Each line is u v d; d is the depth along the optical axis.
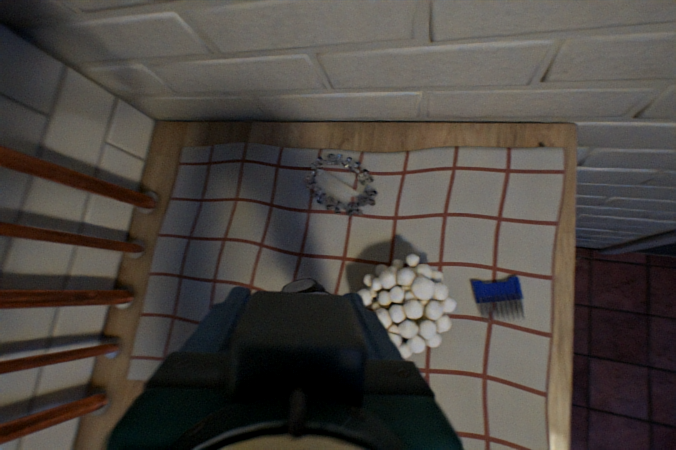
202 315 0.482
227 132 0.538
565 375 0.349
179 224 0.526
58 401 0.469
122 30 0.363
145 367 0.490
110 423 0.489
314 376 0.076
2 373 0.374
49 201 0.435
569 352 0.352
